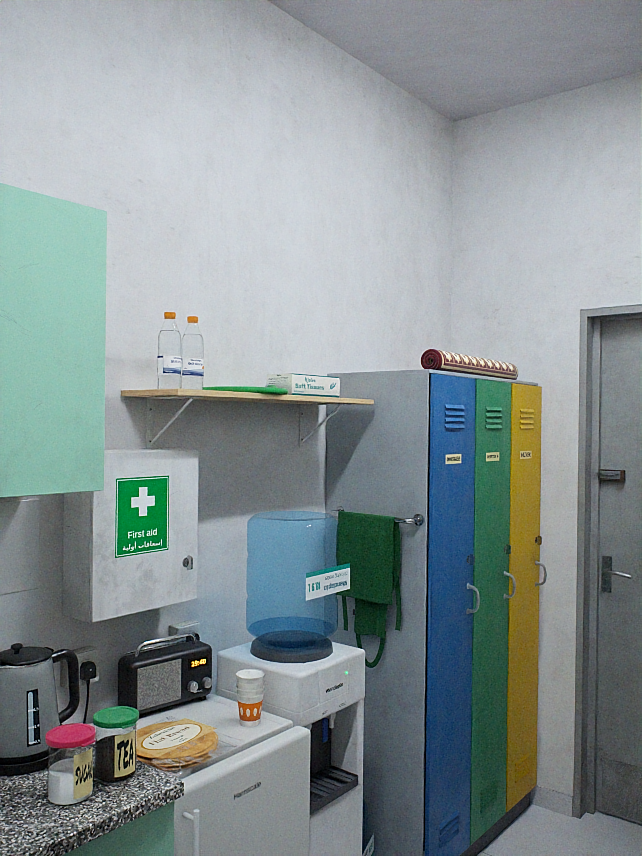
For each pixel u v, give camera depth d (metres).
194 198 2.231
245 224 2.399
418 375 2.484
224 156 2.324
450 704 2.559
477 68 2.923
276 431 2.525
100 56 1.971
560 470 3.118
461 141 3.417
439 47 2.763
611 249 2.991
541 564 3.096
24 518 1.809
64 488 1.566
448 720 2.550
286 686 1.992
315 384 2.401
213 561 2.306
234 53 2.353
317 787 2.100
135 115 2.061
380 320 3.001
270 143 2.487
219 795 1.650
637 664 3.015
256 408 2.448
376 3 2.479
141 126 2.077
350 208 2.837
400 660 2.522
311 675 2.006
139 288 2.078
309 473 2.663
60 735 1.405
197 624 2.198
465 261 3.401
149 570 1.951
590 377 3.090
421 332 3.247
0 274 1.452
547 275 3.158
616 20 2.562
